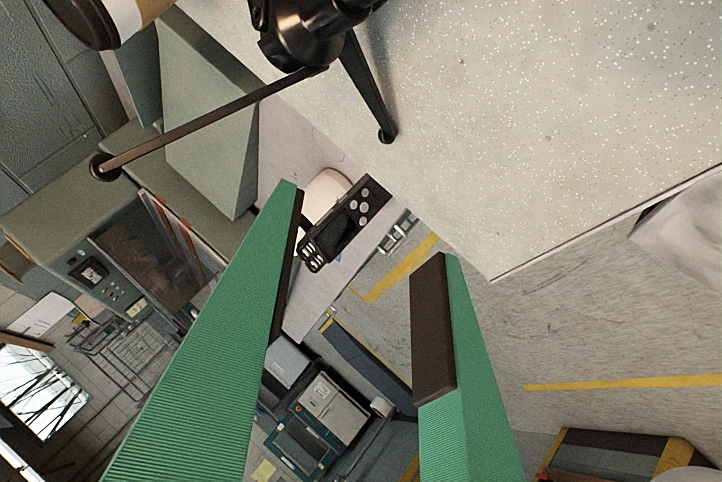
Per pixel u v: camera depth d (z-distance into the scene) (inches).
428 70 10.99
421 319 3.97
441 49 10.30
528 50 8.94
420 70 11.16
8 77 31.13
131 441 2.08
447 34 9.91
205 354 2.48
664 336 60.65
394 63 11.57
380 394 218.59
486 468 3.07
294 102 16.11
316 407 243.34
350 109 14.21
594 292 63.64
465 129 11.57
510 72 9.55
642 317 60.84
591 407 88.12
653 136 8.52
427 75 11.13
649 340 63.19
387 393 195.78
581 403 89.67
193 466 2.16
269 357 248.35
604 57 8.09
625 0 7.26
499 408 3.44
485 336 96.77
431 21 9.95
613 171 9.61
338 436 241.21
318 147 22.45
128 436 2.10
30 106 34.20
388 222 23.20
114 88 39.81
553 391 94.04
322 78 14.02
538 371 92.09
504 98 10.12
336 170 22.92
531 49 8.89
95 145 43.05
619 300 61.44
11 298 49.61
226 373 2.49
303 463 255.14
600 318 66.87
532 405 106.46
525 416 114.35
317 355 259.49
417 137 13.04
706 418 67.14
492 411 3.38
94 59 35.88
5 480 208.45
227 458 2.26
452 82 10.77
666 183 9.02
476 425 3.23
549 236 12.34
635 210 9.92
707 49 7.01
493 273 15.48
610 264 57.80
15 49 30.13
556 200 11.25
